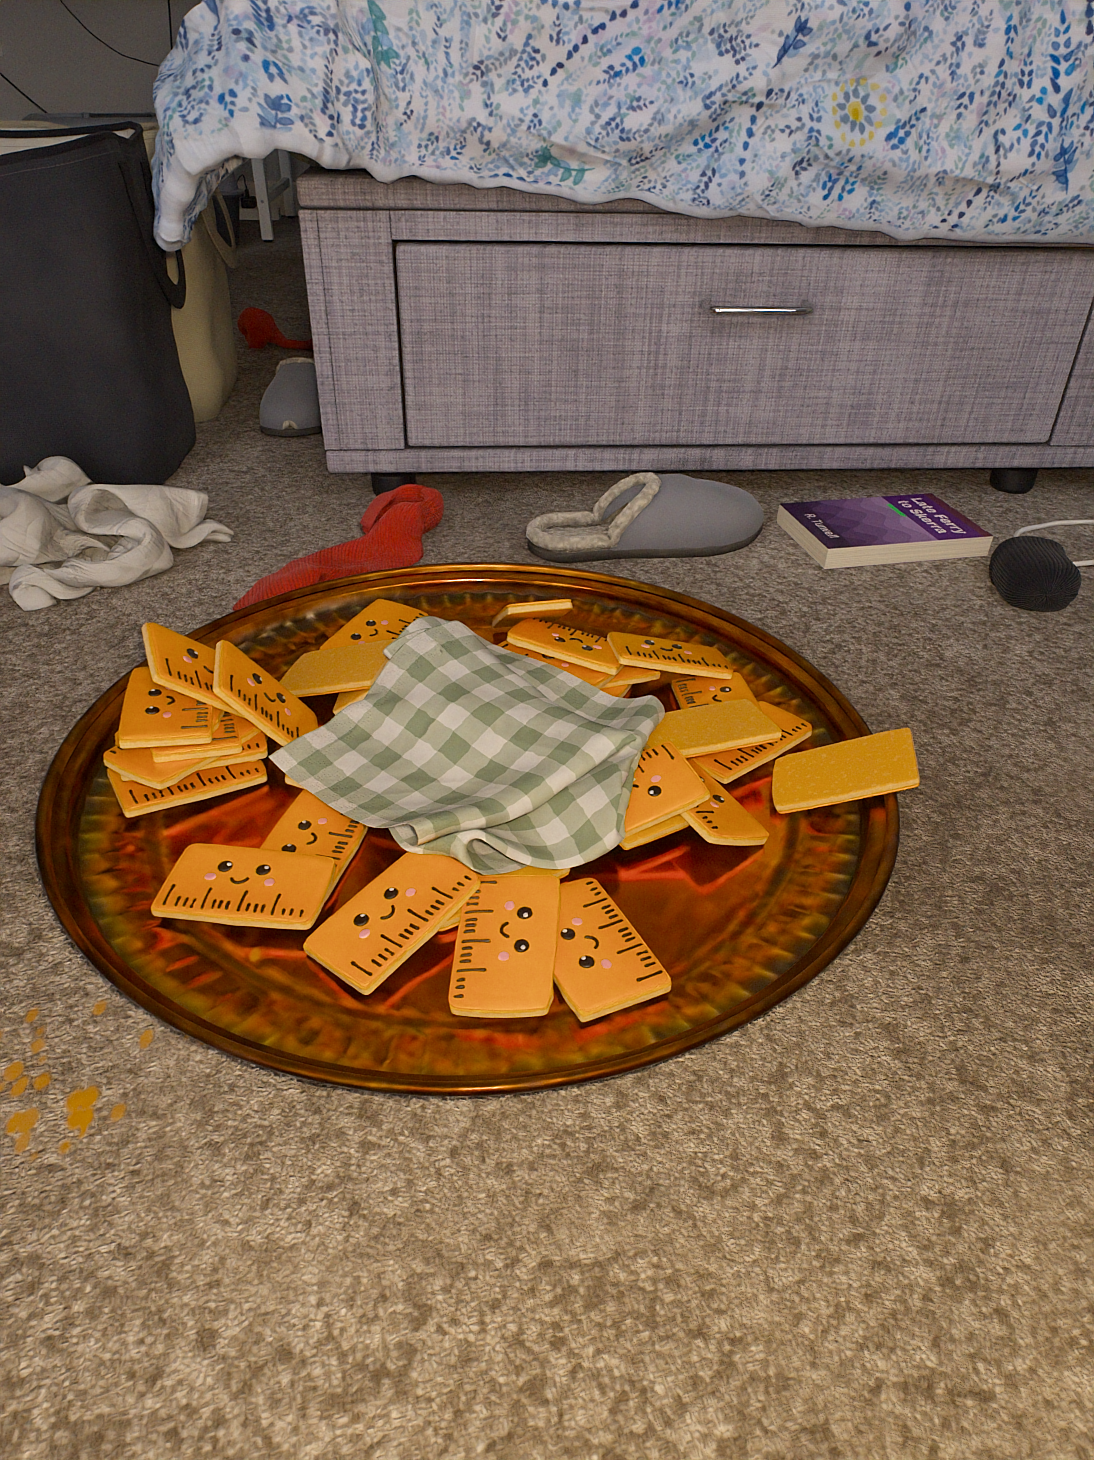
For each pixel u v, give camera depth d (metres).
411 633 0.771
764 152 0.921
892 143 0.904
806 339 1.070
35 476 1.028
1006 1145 0.497
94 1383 0.400
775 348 1.073
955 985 0.582
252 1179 0.473
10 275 0.999
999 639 0.932
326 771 0.701
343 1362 0.408
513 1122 0.501
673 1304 0.430
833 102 0.900
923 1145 0.496
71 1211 0.459
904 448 1.154
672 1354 0.414
